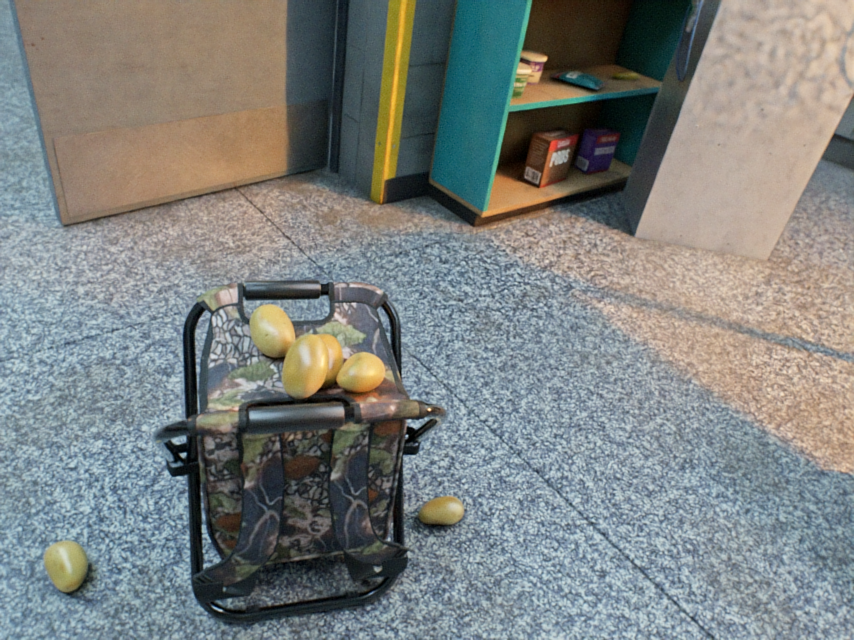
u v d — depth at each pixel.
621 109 2.463
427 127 2.046
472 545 1.092
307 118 2.101
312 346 0.759
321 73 2.054
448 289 1.736
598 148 2.322
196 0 1.669
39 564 0.964
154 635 0.903
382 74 1.888
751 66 1.816
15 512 1.028
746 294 1.937
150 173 1.817
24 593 0.926
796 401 1.540
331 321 0.905
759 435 1.422
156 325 1.450
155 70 1.685
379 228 1.964
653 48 2.296
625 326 1.705
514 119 2.256
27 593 0.926
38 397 1.230
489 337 1.583
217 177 1.976
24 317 1.412
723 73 1.835
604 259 1.997
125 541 1.013
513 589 1.035
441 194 2.136
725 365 1.621
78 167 1.670
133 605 0.933
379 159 2.019
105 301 1.496
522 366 1.508
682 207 2.075
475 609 0.999
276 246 1.797
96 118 1.642
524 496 1.193
